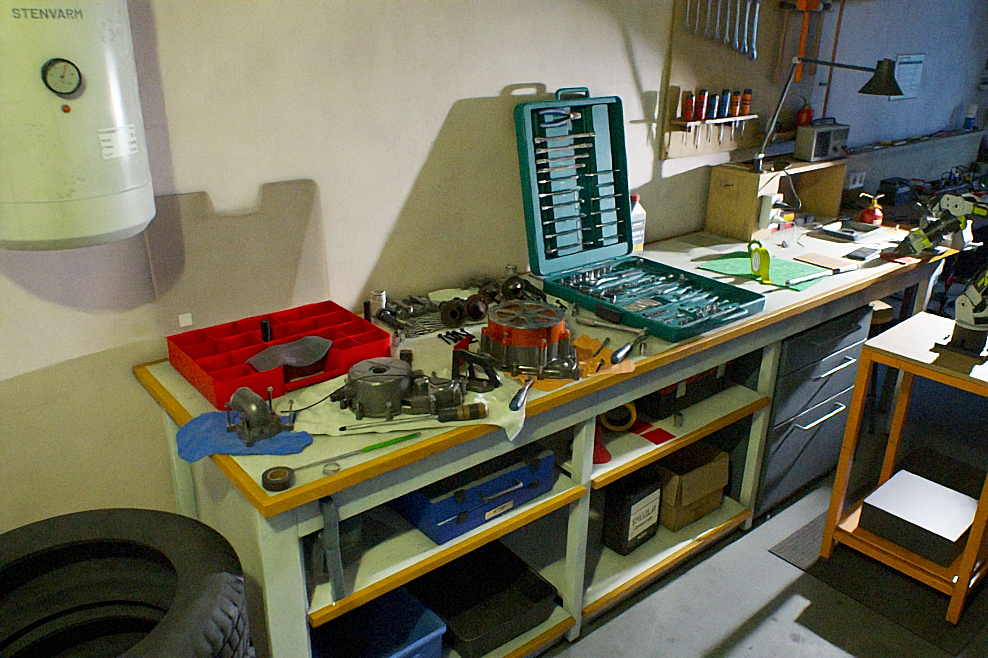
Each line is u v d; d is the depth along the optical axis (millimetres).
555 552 2594
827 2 3444
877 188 4046
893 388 3736
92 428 1974
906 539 2566
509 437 1786
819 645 2386
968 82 4586
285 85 2025
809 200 3673
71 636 1721
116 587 1651
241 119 1979
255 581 1862
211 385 1779
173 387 1884
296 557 1587
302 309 2197
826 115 3714
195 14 1839
